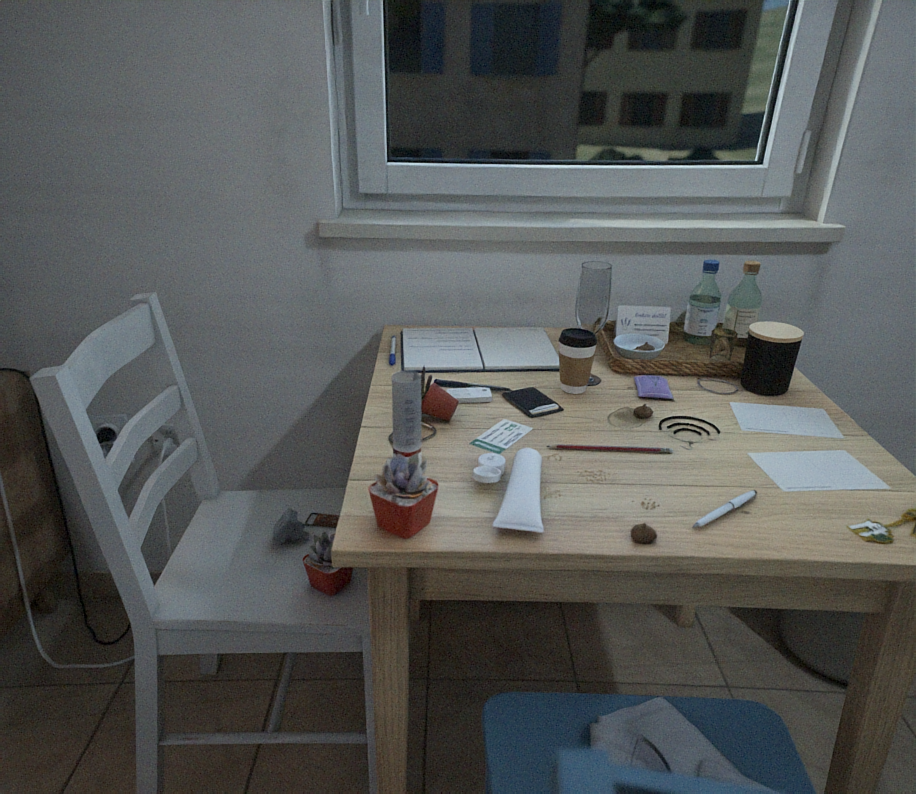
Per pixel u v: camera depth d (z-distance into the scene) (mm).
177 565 1348
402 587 987
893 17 1428
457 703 1660
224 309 1647
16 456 1659
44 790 1489
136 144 1507
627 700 1092
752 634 1877
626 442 1175
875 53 1451
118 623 1875
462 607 1931
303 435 1778
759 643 1851
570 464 1110
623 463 1116
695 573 998
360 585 1300
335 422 1764
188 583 1305
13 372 1689
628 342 1507
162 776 1404
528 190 1620
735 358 1481
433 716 1629
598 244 1591
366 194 1644
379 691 1064
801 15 1494
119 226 1573
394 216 1604
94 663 1762
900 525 994
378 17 1485
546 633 1855
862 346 1690
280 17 1416
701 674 1756
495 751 1011
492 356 1456
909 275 1625
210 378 1716
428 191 1620
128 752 1555
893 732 1090
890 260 1611
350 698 1669
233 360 1697
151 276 1617
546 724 1051
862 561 924
